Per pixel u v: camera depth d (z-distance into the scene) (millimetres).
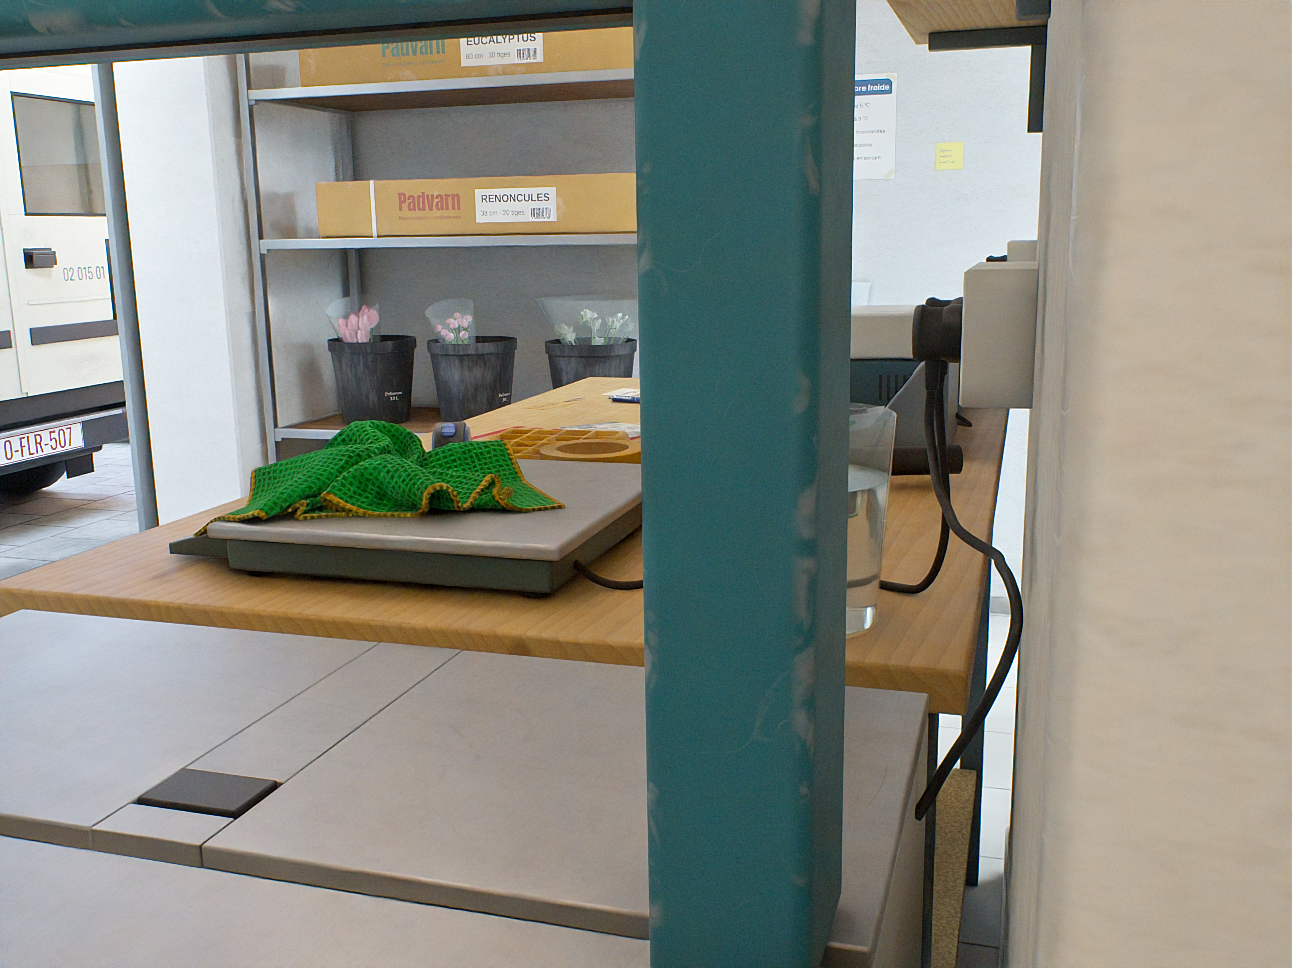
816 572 397
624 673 757
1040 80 1807
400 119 4024
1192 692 94
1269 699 93
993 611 3758
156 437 3705
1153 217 88
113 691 742
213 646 821
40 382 4941
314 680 754
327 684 747
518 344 4058
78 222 5098
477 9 405
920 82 3522
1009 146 3485
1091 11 88
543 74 3242
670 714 416
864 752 637
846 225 422
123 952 470
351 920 489
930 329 765
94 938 480
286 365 3854
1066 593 97
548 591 903
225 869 551
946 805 2033
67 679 764
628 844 546
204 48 465
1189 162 87
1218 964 98
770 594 397
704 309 384
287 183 3815
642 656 812
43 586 970
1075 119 108
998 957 1994
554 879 518
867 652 786
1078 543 95
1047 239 299
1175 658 94
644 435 400
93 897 510
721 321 383
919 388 1412
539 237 3336
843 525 448
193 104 3441
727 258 379
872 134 3588
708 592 403
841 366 425
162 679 761
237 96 3559
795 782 408
